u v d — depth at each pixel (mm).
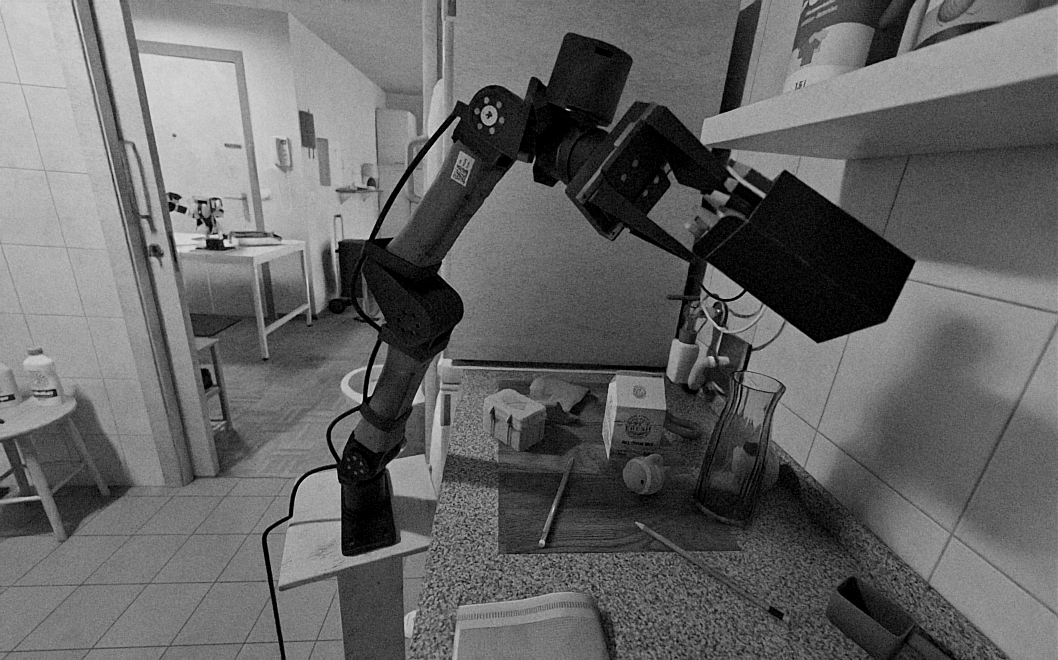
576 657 373
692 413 860
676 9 806
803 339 670
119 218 1393
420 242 486
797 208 283
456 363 1023
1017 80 224
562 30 800
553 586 459
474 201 471
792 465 645
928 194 486
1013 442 397
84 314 1492
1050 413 372
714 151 975
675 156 346
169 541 1493
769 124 429
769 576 494
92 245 1422
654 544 525
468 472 628
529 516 553
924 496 475
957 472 443
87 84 1267
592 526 545
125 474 1709
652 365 1053
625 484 630
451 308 540
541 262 942
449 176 451
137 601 1283
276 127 3299
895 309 519
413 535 637
